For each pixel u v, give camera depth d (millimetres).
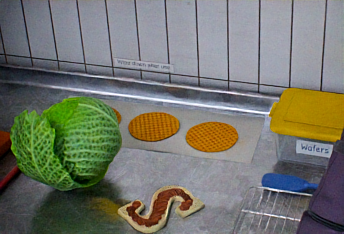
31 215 1538
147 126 1805
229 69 1844
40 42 1936
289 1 1708
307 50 1765
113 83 1918
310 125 1627
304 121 1636
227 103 1868
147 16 1818
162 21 1816
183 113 1859
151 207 1539
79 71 1956
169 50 1856
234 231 1495
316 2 1694
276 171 1660
